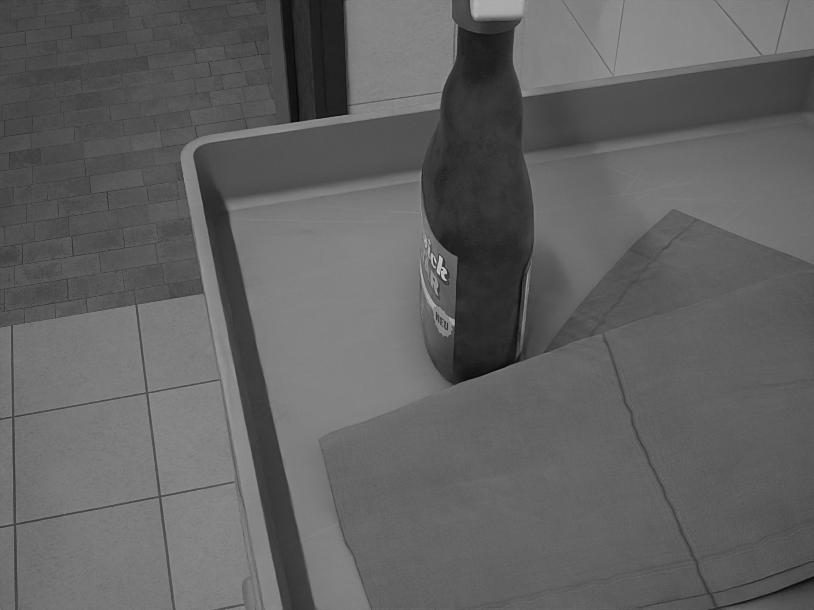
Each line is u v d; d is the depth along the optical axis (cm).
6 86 238.8
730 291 71.6
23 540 160.1
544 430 63.0
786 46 96.2
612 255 74.3
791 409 60.9
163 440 172.7
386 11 155.6
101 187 215.2
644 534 58.6
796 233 75.8
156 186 215.4
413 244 75.0
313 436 63.8
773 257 73.8
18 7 261.1
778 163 81.1
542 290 72.0
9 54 247.3
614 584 56.6
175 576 156.1
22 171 218.6
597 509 59.7
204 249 66.7
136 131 227.6
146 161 220.7
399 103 166.3
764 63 80.8
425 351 68.3
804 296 68.0
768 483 58.6
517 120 57.5
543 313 70.5
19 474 168.2
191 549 159.1
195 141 74.1
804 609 56.1
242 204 77.7
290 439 63.6
